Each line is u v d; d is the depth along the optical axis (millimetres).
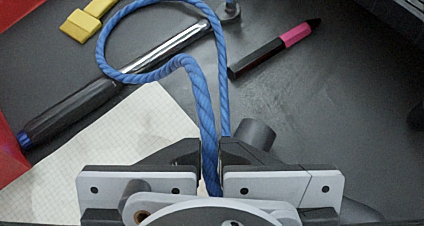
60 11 421
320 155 326
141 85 368
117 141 342
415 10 275
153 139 339
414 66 360
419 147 323
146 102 349
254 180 124
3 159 284
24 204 319
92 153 337
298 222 104
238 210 97
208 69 372
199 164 183
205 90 196
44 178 329
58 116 334
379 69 361
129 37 396
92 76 377
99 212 125
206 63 375
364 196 307
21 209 318
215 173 194
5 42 407
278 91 356
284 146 332
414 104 342
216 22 371
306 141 333
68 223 311
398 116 337
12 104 369
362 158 322
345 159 323
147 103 348
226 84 353
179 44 371
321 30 385
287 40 364
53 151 343
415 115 299
